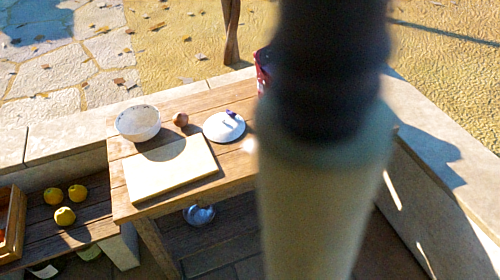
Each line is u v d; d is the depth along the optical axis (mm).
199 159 1433
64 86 3251
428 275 1811
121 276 1942
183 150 1477
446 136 1632
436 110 1754
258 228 1864
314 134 111
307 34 87
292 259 165
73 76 3353
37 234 1699
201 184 1370
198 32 3743
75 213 1761
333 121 102
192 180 1370
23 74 3445
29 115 2999
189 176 1376
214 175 1395
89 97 3104
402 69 2977
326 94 98
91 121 1937
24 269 2020
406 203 1778
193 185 1370
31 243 1678
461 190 1431
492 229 1312
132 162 1457
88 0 4513
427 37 3264
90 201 1803
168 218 1960
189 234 1878
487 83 2757
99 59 3526
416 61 3034
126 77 3270
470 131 2439
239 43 3520
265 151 118
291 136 118
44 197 1770
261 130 123
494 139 2373
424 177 1575
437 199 1538
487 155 1539
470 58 2990
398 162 1731
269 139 119
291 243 153
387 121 120
